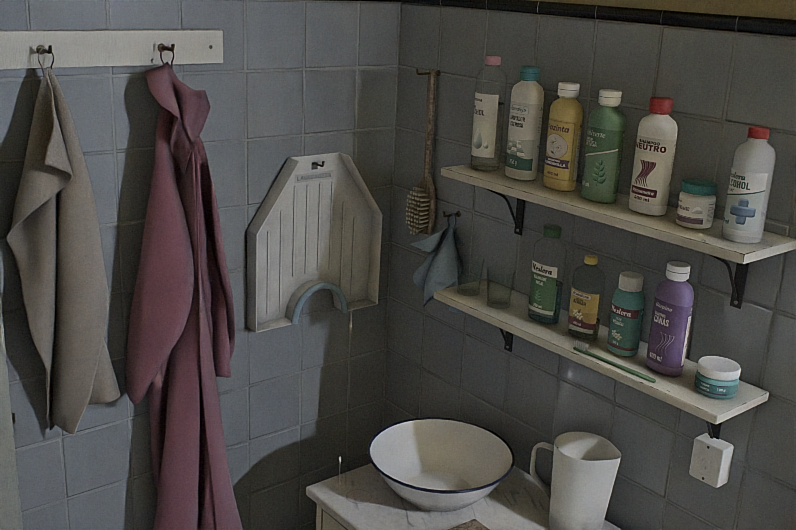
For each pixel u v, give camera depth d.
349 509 1.923
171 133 1.807
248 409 2.255
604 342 1.789
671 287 1.604
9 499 1.752
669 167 1.598
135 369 1.923
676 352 1.627
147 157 1.909
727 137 1.594
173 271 1.852
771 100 1.520
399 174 2.325
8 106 1.708
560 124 1.749
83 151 1.820
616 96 1.648
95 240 1.772
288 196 2.148
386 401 2.534
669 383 1.619
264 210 2.092
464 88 2.088
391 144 2.315
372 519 1.892
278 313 2.228
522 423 2.119
